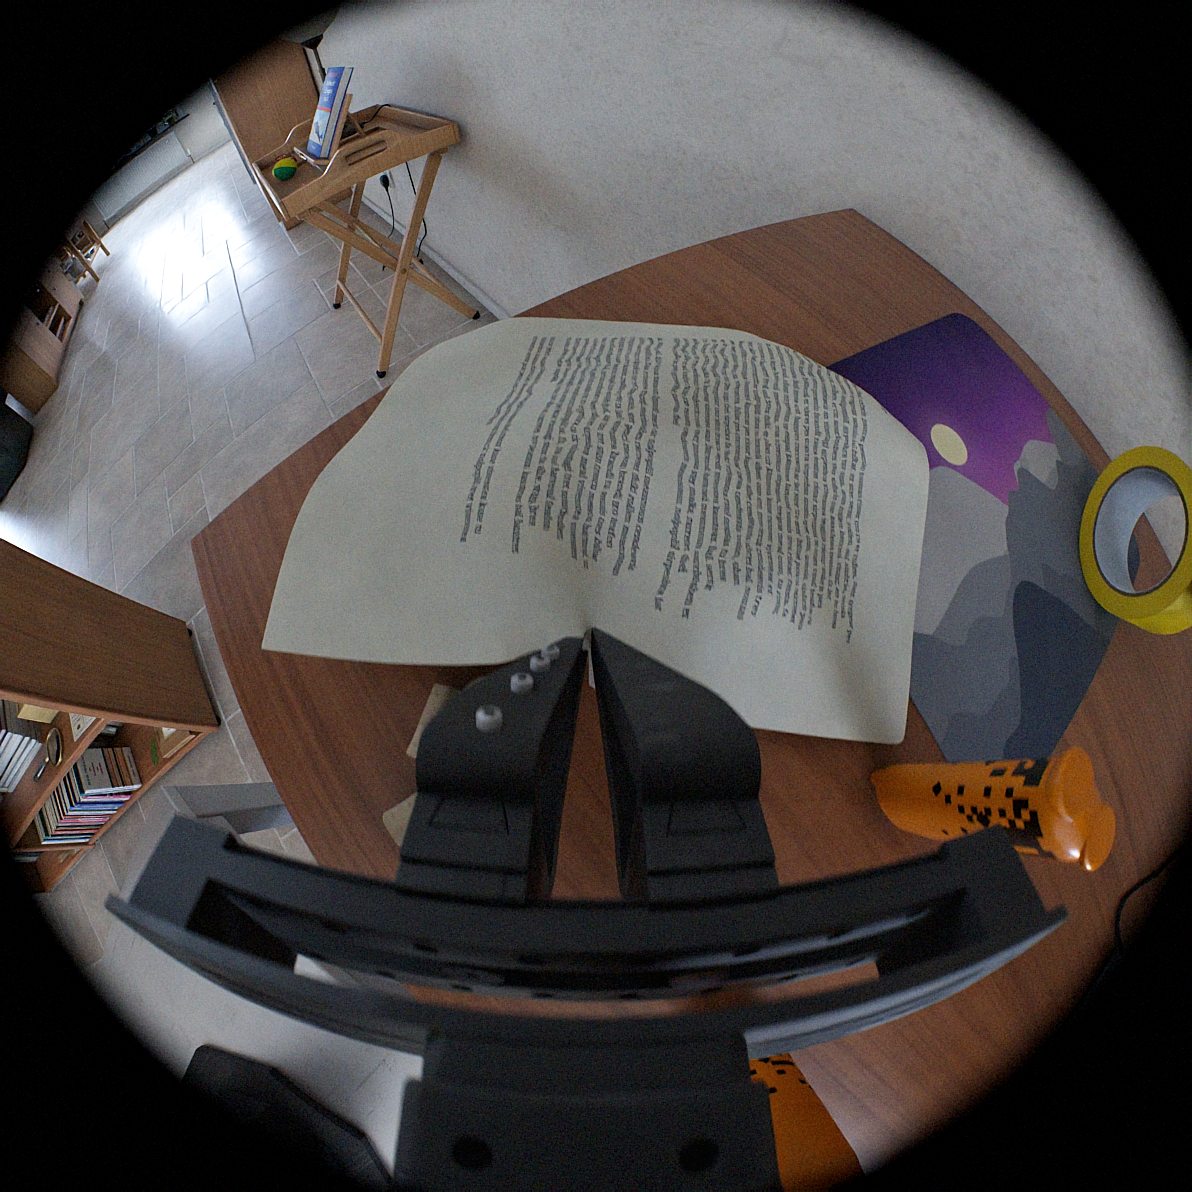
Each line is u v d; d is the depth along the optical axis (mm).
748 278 264
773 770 176
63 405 1373
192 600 1021
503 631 136
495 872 58
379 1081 177
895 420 195
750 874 58
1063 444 231
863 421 192
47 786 493
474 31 409
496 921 52
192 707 838
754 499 179
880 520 191
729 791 69
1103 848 63
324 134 581
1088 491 220
